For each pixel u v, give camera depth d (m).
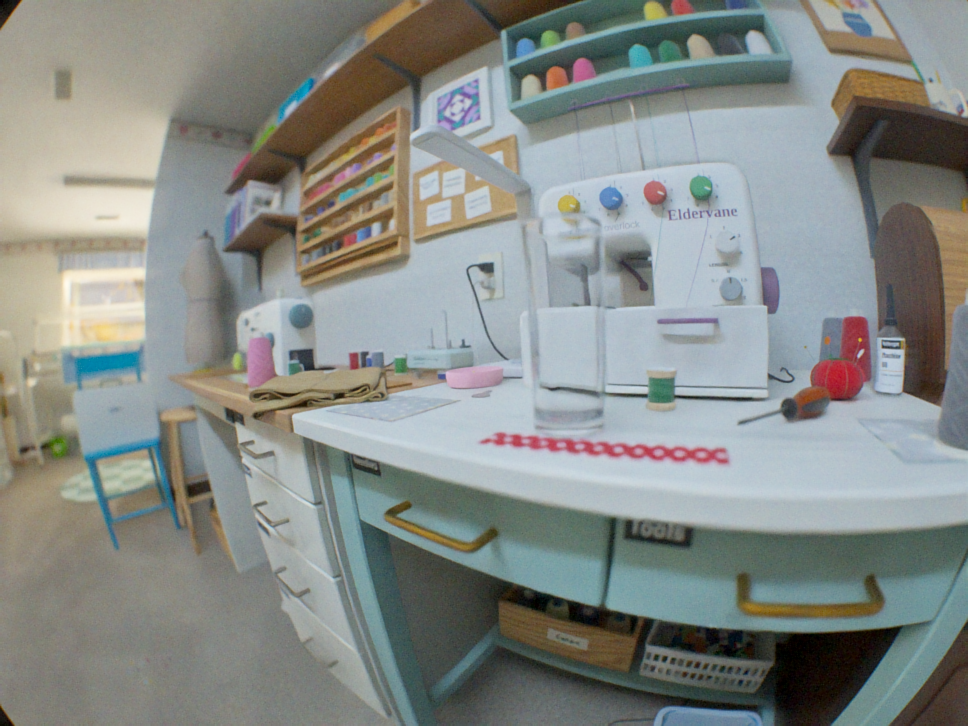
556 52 0.607
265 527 0.572
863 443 0.152
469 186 0.850
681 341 0.344
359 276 1.141
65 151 0.840
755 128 0.481
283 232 1.409
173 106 1.133
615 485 0.176
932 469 0.089
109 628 0.463
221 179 1.636
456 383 0.518
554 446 0.237
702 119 0.538
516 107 0.673
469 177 0.847
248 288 1.778
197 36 0.750
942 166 0.225
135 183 1.660
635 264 0.518
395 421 0.331
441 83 0.878
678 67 0.471
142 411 1.148
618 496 0.175
